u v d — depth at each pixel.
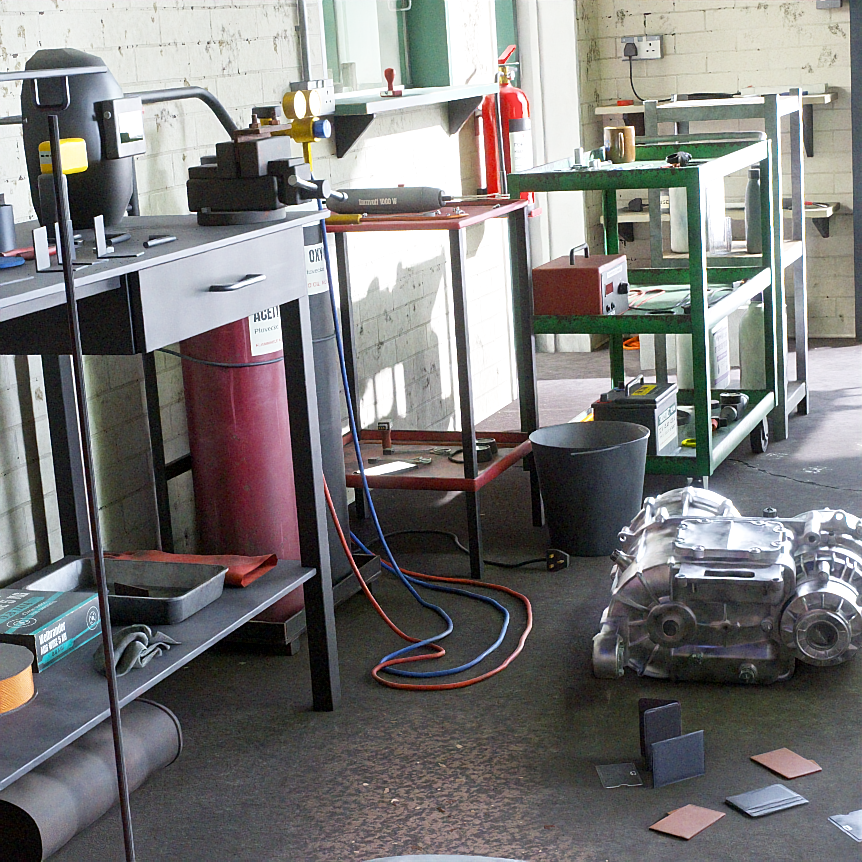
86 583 3.231
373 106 4.563
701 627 3.287
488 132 5.525
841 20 6.435
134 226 3.119
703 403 4.261
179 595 3.140
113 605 3.011
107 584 3.220
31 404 3.441
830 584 3.246
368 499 3.877
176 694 3.459
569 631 3.663
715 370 5.307
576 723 3.180
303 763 3.087
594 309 4.343
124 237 2.880
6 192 3.356
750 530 3.352
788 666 3.305
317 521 3.240
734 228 6.739
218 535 3.627
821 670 3.352
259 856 2.745
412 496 4.816
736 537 3.324
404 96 4.776
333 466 3.853
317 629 3.287
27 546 3.437
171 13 3.894
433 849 2.728
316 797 2.944
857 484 4.629
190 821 2.886
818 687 3.270
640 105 6.506
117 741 1.607
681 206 5.235
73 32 3.550
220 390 3.553
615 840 2.716
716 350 5.306
